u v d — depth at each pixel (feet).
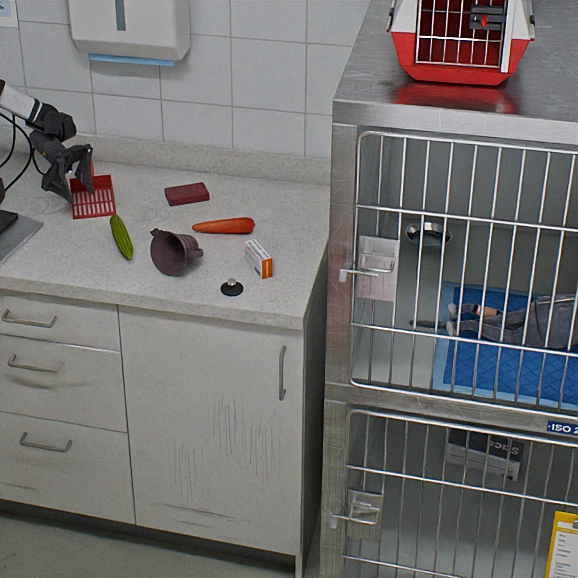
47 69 9.605
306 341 7.986
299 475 8.503
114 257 8.442
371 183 7.649
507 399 7.205
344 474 7.688
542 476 9.498
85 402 8.739
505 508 9.179
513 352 7.641
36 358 8.653
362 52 7.037
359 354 7.639
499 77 6.466
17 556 9.480
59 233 8.776
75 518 9.747
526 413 7.097
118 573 9.292
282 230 8.744
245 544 9.023
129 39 8.757
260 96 9.180
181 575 9.259
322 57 8.866
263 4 8.785
